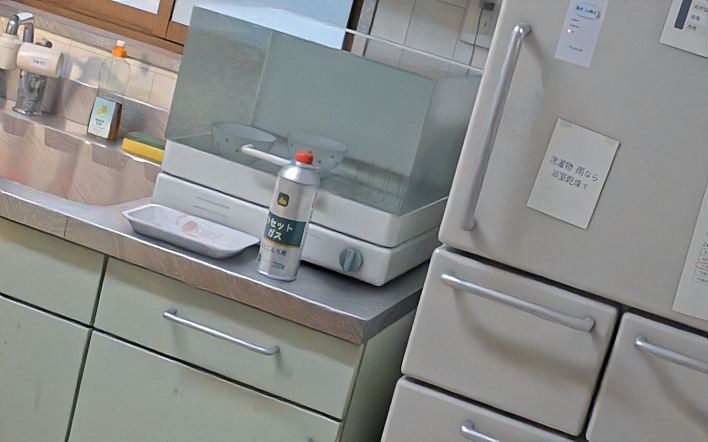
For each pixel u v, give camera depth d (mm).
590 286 1843
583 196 1826
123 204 2245
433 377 1926
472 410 1919
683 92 1769
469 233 1879
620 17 1777
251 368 2064
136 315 2105
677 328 1827
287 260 2059
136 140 2635
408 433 1950
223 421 2091
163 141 2668
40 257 2136
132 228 2120
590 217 1828
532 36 1813
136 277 2095
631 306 1838
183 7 2776
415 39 2559
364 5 2572
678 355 1786
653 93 1780
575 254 1842
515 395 1897
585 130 1811
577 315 1854
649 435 1852
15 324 2168
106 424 2150
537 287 1865
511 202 1856
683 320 1817
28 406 2185
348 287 2130
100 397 2145
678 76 1768
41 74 2478
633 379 1847
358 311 2018
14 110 2713
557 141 1823
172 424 2117
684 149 1780
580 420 1878
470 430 1885
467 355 1907
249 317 2052
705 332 1847
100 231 2079
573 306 1854
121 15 2838
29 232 2135
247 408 2076
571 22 1795
